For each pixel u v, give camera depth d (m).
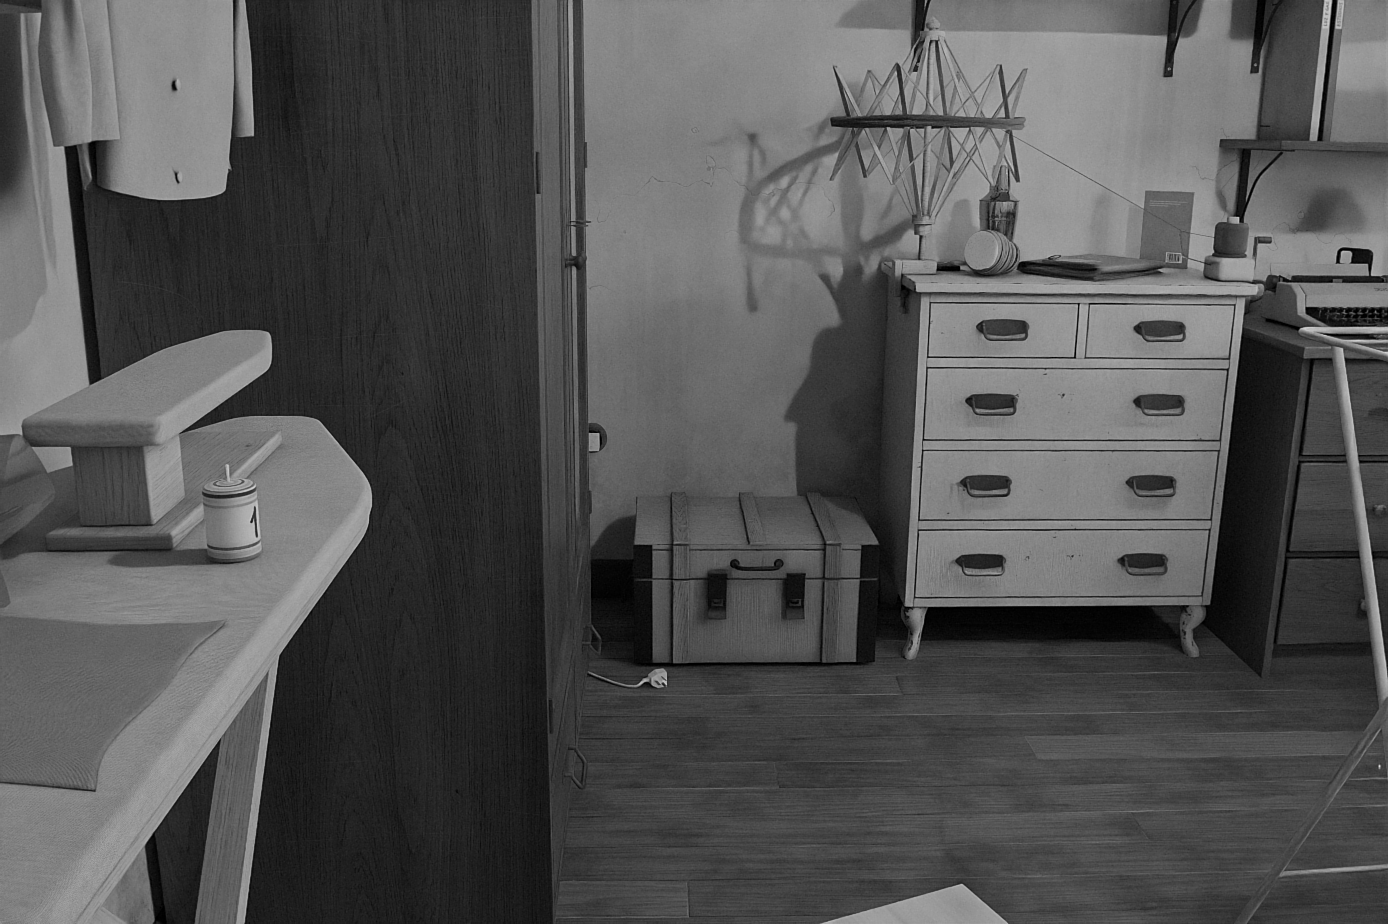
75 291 1.534
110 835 0.599
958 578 2.876
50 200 1.467
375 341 1.564
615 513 3.256
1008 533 2.851
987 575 2.840
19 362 1.397
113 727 0.697
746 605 2.840
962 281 2.700
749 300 3.125
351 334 1.561
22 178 1.399
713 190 3.056
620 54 2.971
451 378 1.578
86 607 0.875
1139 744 2.522
